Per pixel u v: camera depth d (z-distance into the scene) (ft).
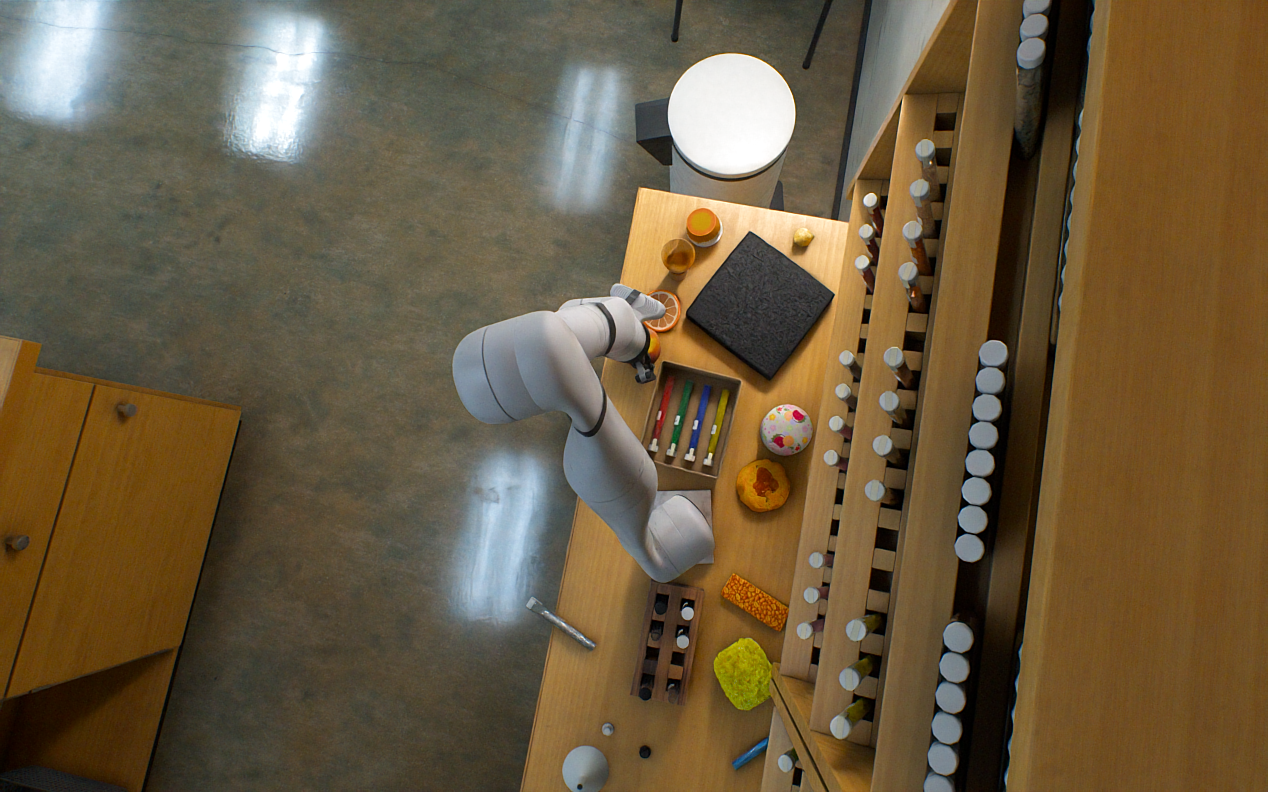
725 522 4.274
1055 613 1.091
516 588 7.132
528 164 7.736
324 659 7.076
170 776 6.956
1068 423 1.129
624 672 4.169
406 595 7.144
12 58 8.031
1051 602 1.093
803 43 7.861
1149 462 1.118
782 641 4.175
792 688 2.982
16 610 4.954
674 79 7.835
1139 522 1.106
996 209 1.863
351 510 7.270
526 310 7.516
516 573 7.152
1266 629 1.081
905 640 1.748
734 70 5.716
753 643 4.097
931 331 2.551
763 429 4.127
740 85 5.693
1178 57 1.208
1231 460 1.116
